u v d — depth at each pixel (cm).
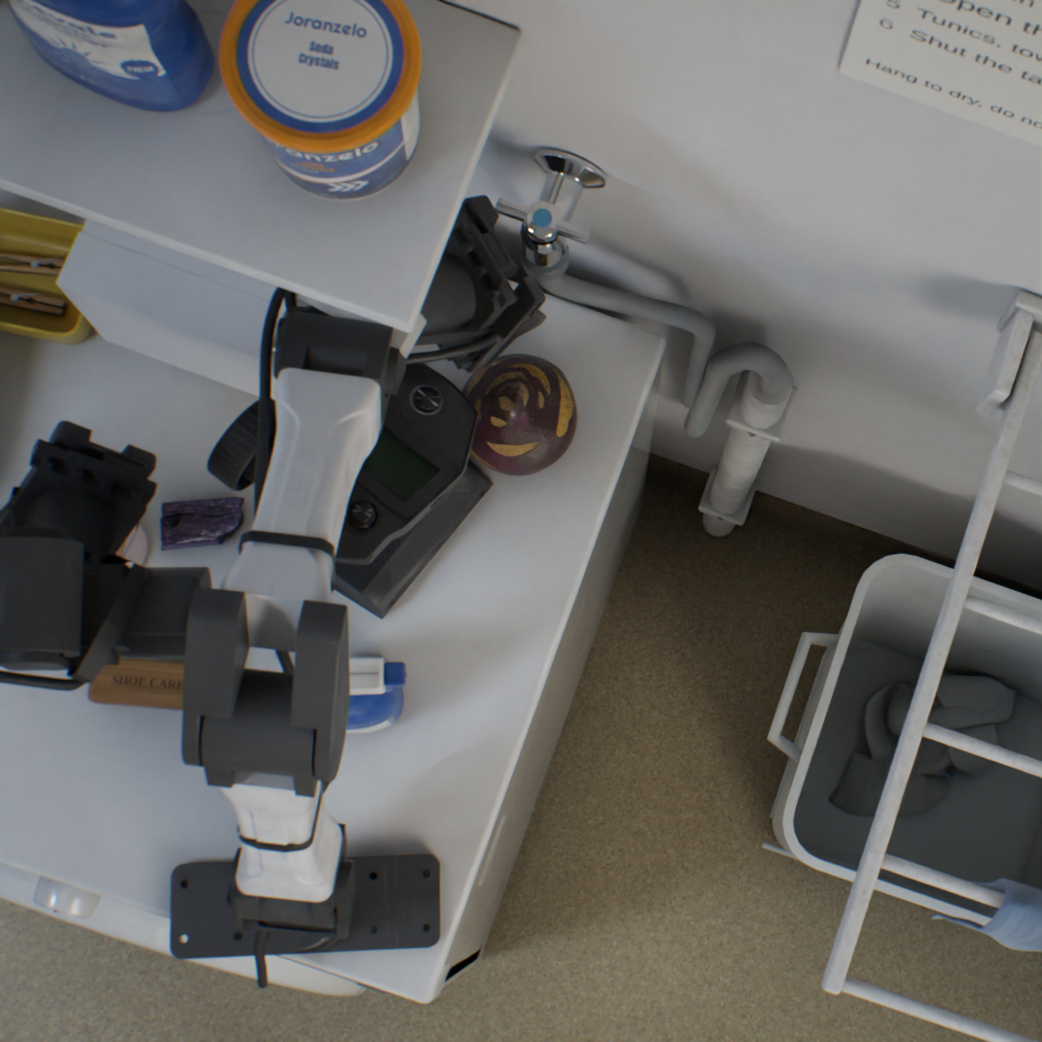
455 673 176.1
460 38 139.2
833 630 266.3
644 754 260.7
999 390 155.3
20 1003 246.8
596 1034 254.0
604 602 252.6
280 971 193.8
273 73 124.3
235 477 153.0
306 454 141.0
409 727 174.8
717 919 258.2
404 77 125.3
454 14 139.5
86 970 248.3
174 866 170.6
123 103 134.9
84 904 174.7
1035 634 230.1
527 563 178.4
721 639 264.4
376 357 146.9
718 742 262.0
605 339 182.7
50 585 132.2
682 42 133.7
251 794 141.1
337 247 135.7
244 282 162.2
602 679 261.7
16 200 178.6
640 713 261.5
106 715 172.1
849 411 207.7
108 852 170.2
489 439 173.5
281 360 145.4
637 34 134.8
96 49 126.8
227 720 135.3
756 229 164.0
